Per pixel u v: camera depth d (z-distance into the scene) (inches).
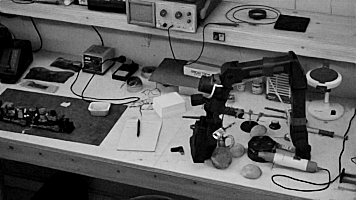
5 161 174.76
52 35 153.11
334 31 123.68
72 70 147.83
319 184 114.91
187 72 138.52
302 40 121.20
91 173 125.51
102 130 129.33
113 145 125.64
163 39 144.46
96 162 123.98
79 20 134.16
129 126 129.92
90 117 132.94
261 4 134.02
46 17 136.34
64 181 163.03
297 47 121.95
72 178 163.87
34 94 140.14
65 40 152.58
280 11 130.72
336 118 130.39
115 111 134.42
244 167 117.46
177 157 122.31
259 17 127.85
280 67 111.65
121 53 149.34
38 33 153.05
